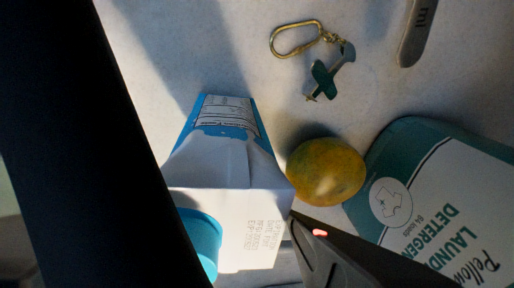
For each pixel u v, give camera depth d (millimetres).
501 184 132
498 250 125
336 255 58
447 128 191
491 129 248
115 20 153
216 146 93
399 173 196
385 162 213
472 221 139
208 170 78
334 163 171
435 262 157
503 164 139
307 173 178
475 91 219
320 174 172
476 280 132
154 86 180
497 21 184
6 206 213
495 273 124
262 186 76
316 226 79
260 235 89
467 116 234
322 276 63
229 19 161
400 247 186
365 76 197
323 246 65
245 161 84
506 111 237
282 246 338
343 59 173
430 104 221
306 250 76
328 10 165
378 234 211
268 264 101
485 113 235
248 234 88
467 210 142
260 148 102
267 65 182
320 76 171
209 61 175
